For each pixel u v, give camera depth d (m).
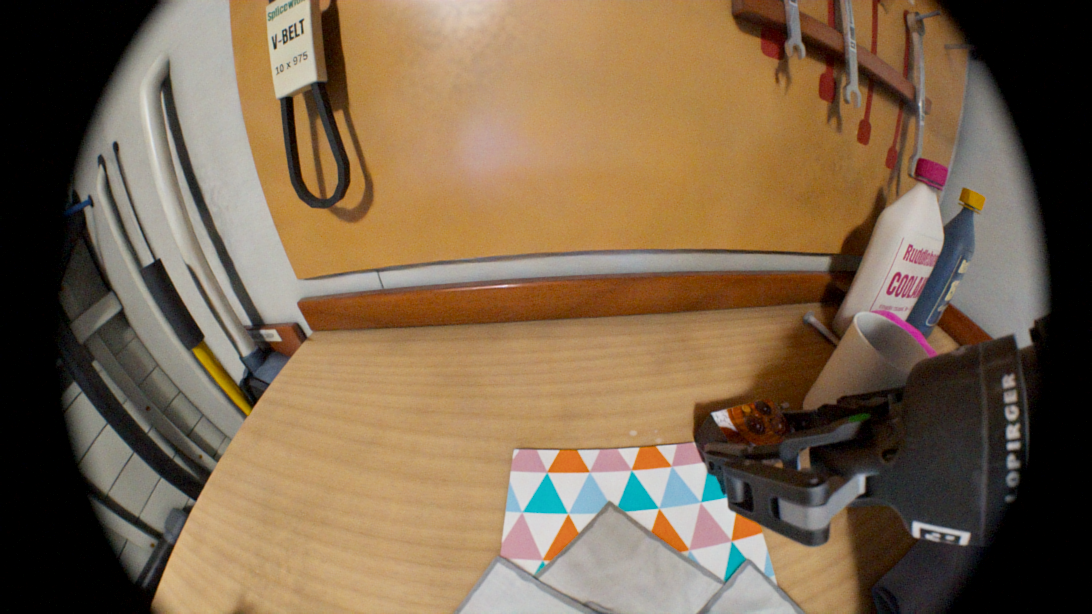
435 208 0.245
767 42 0.151
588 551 0.129
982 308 0.158
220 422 0.565
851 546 0.090
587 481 0.168
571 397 0.232
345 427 0.202
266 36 0.117
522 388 0.242
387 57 0.161
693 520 0.137
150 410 0.330
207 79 0.123
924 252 0.147
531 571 0.121
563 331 0.306
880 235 0.184
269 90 0.151
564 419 0.214
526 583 0.114
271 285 0.292
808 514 0.059
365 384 0.245
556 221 0.260
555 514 0.150
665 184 0.240
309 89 0.149
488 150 0.219
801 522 0.060
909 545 0.067
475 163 0.225
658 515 0.143
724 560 0.112
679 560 0.117
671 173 0.233
